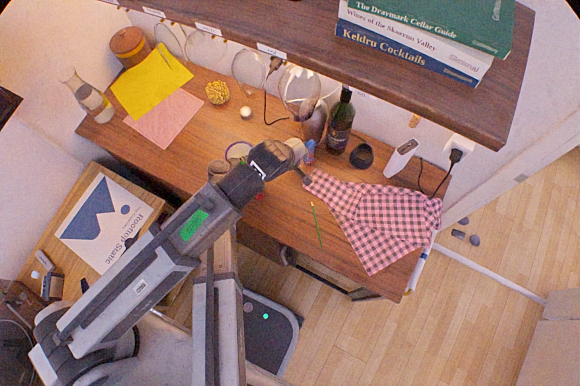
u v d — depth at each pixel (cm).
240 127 105.7
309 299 174.7
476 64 35.7
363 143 96.5
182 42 108.3
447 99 39.4
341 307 172.7
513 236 177.9
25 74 84.1
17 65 80.0
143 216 115.3
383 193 95.9
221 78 111.8
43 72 89.5
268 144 53.7
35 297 104.2
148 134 106.9
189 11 46.1
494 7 35.1
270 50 44.4
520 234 178.0
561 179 185.9
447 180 96.9
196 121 107.3
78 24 92.2
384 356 164.6
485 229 180.0
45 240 115.6
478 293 170.5
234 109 107.8
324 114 86.9
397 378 161.1
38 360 50.9
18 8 69.6
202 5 46.3
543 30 46.4
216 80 111.7
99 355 52.7
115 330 52.4
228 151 93.4
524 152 73.5
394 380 161.0
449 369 160.6
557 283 168.7
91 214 116.8
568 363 125.5
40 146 101.3
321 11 44.6
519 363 158.6
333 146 95.7
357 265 91.3
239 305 62.3
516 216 181.1
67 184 120.2
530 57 52.7
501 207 183.1
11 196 98.4
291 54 43.1
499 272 172.8
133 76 112.6
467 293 170.9
